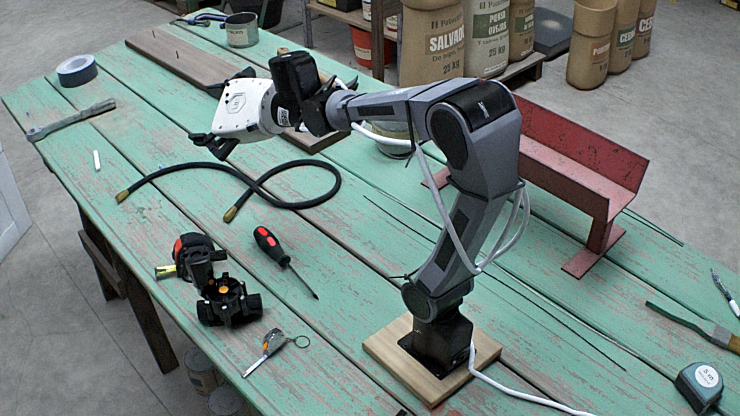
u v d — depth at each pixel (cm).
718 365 88.4
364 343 94.9
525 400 87.4
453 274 78.1
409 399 88.9
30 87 172.5
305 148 135.7
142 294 172.2
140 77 169.7
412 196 123.7
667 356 91.0
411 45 253.3
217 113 98.1
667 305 97.4
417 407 87.8
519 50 299.7
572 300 101.5
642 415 83.4
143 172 134.1
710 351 90.7
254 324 100.6
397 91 73.2
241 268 110.4
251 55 175.2
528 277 106.0
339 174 128.2
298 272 109.2
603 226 104.4
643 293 101.6
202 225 119.6
